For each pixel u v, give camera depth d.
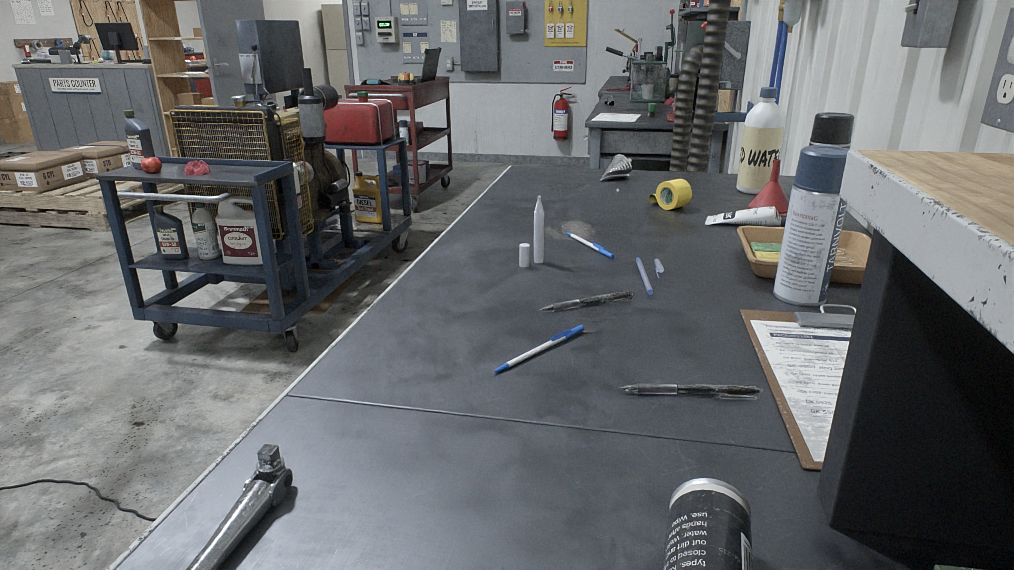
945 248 0.269
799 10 1.665
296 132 3.029
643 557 0.441
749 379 0.662
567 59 6.185
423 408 0.615
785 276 0.835
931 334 0.399
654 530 0.465
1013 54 0.649
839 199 0.774
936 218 0.279
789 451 0.551
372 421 0.595
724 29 2.032
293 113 3.110
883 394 0.420
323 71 8.359
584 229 1.151
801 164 0.785
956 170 0.344
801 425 0.578
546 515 0.480
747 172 1.369
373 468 0.532
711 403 0.620
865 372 0.418
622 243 1.077
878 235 0.410
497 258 1.011
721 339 0.746
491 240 1.097
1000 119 0.666
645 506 0.488
